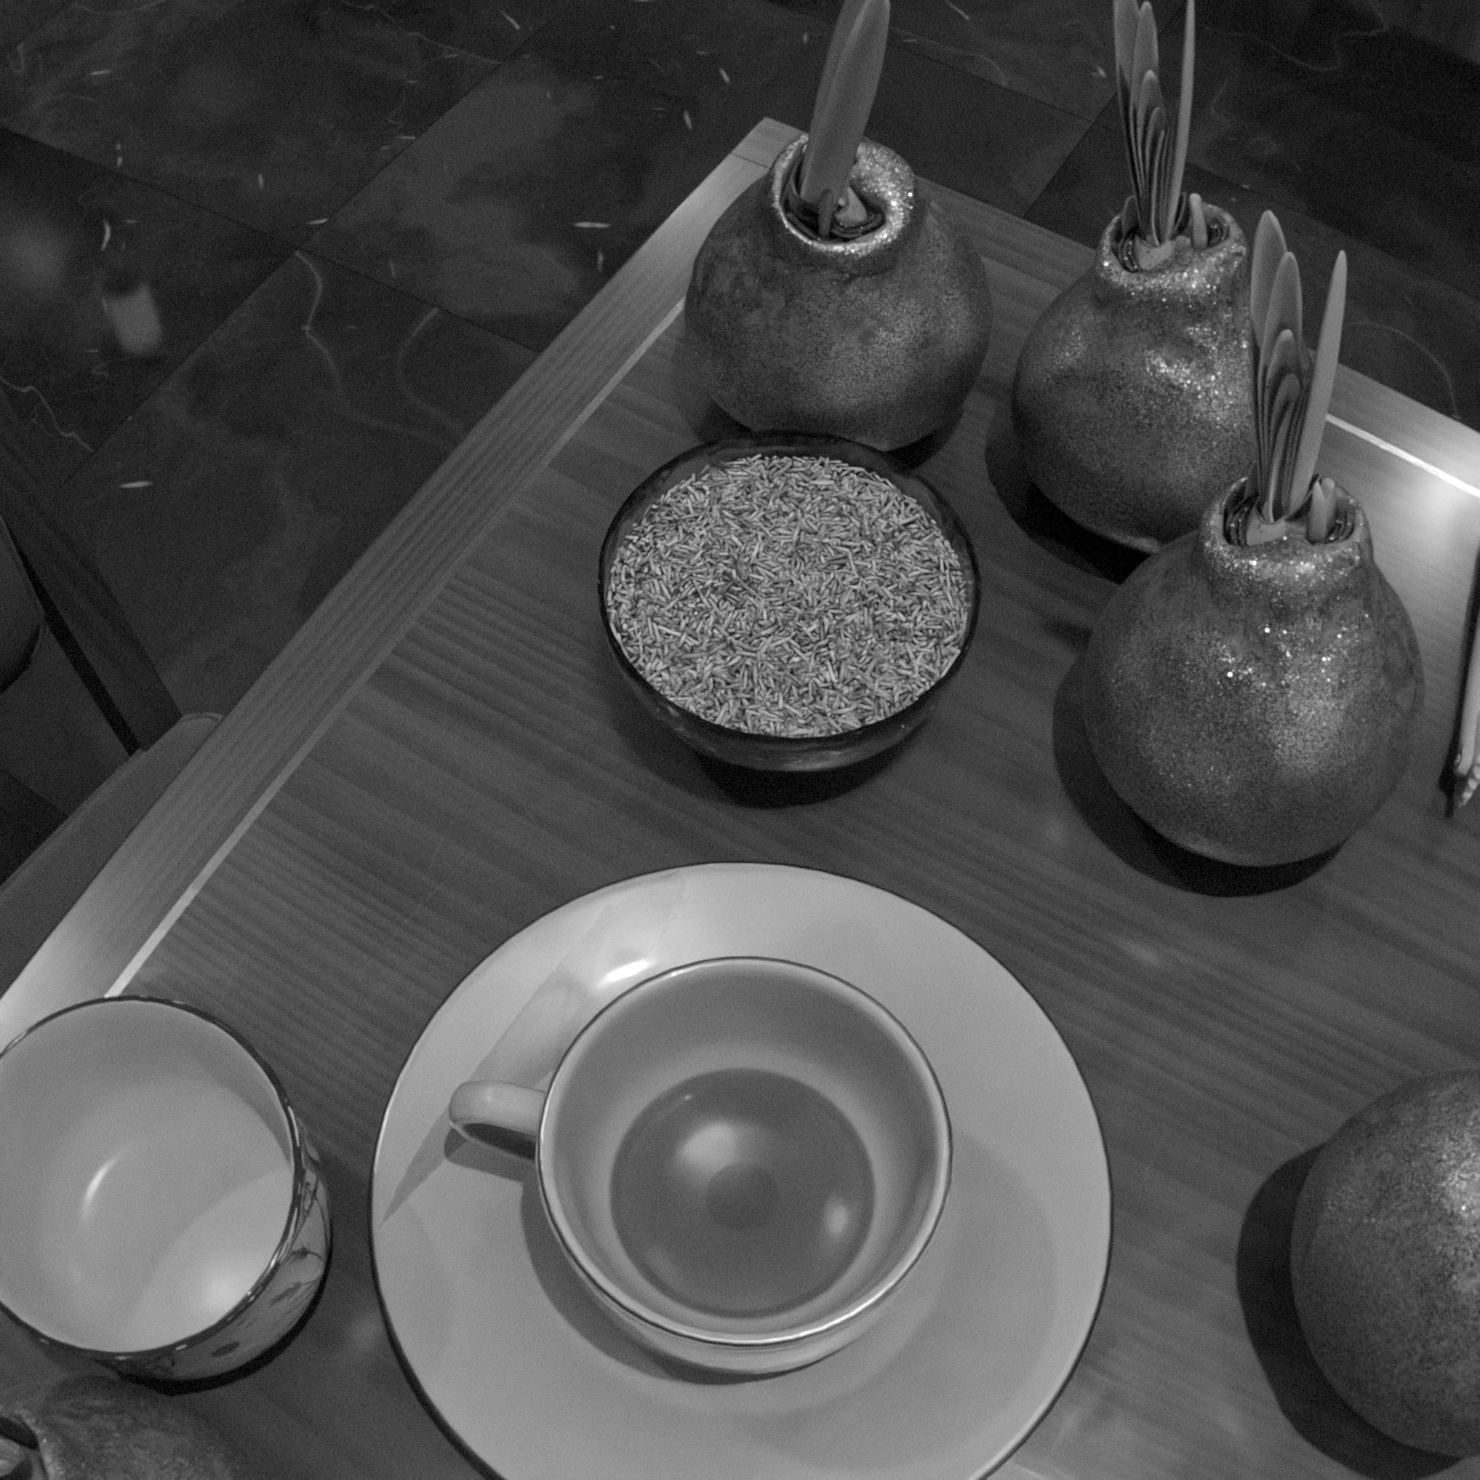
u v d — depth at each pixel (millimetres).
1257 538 392
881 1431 360
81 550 698
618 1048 374
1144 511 461
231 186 1678
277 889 444
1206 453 446
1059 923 439
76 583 704
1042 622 488
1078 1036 423
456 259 1612
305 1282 358
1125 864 448
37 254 1635
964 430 525
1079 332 456
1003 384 535
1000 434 524
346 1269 392
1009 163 1689
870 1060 376
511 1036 408
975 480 515
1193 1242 394
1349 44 1831
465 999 410
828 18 1819
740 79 1757
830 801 458
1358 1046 420
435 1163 391
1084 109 1740
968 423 526
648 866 448
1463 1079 339
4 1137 363
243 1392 374
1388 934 436
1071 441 461
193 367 1544
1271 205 1667
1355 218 1662
